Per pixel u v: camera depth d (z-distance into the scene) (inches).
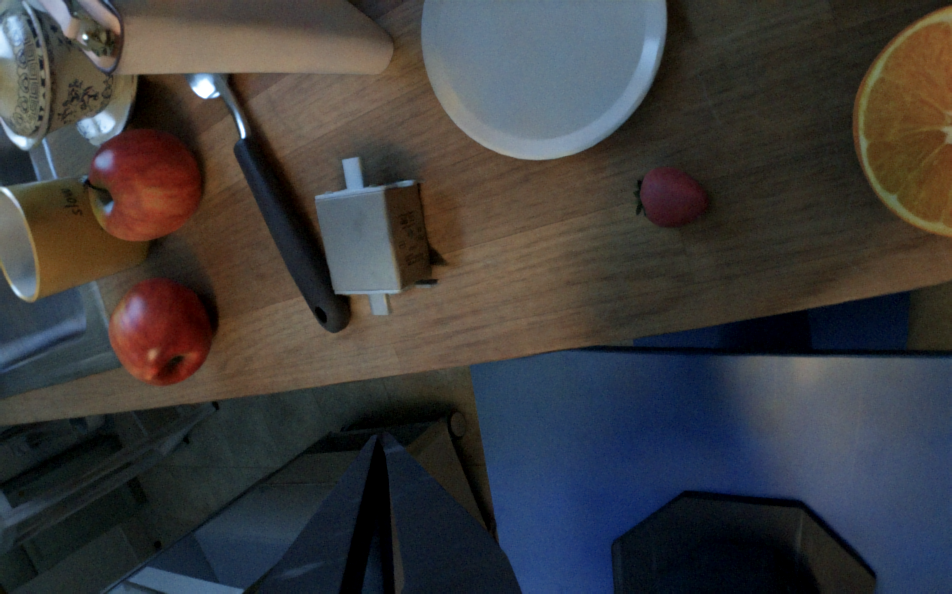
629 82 8.33
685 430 15.59
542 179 9.77
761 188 8.11
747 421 14.63
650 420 16.02
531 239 10.21
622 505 17.34
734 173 8.24
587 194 9.47
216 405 80.96
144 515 111.13
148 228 12.75
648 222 9.12
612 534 17.85
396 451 5.57
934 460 12.41
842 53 7.00
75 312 33.25
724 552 15.25
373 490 5.38
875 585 14.01
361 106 11.07
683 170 8.60
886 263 7.52
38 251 12.75
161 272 16.25
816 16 7.01
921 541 13.06
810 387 13.55
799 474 14.31
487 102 9.53
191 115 13.58
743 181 8.21
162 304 13.68
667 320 9.45
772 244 8.27
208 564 48.23
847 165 7.42
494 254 10.67
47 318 31.80
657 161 8.75
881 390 12.68
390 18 10.17
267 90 12.12
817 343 39.93
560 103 8.95
